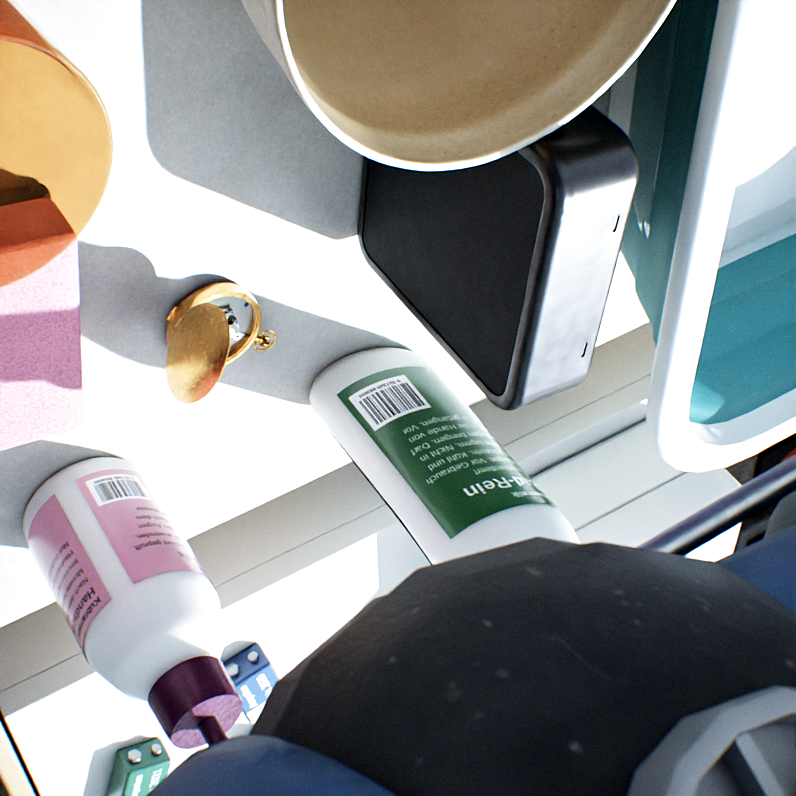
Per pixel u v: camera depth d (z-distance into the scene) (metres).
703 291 0.542
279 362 0.614
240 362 0.600
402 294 0.561
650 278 0.619
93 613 0.537
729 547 0.790
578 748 0.053
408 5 0.475
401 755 0.056
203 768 0.059
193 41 0.478
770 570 0.072
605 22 0.454
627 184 0.458
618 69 0.449
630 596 0.060
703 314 0.553
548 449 0.754
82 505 0.565
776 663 0.058
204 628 0.539
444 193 0.506
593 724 0.054
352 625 0.066
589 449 0.773
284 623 0.722
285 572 0.697
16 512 0.584
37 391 0.496
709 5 0.498
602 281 0.487
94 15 0.451
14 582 0.613
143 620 0.529
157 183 0.511
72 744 0.687
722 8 0.448
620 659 0.056
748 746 0.051
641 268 0.627
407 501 0.581
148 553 0.548
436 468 0.584
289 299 0.591
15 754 0.671
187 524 0.654
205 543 0.711
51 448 0.571
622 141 0.456
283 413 0.639
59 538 0.561
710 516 0.080
